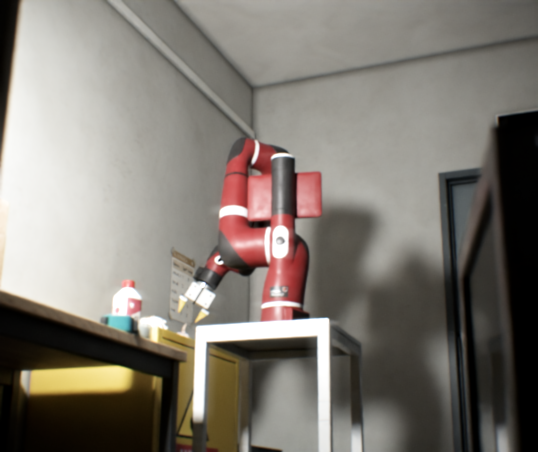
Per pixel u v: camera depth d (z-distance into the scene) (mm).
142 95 3524
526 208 773
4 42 1063
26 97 2785
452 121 4215
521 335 741
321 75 4574
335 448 3959
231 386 2951
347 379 4034
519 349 733
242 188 2945
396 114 4344
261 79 4624
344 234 4259
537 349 745
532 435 724
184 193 3789
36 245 2749
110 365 2413
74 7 3113
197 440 2451
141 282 3350
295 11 3975
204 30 4144
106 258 3131
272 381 4176
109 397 2507
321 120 4502
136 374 2495
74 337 1894
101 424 2491
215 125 4189
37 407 2593
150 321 2737
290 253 2715
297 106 4584
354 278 4170
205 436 2470
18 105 2741
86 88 3130
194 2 3910
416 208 4154
